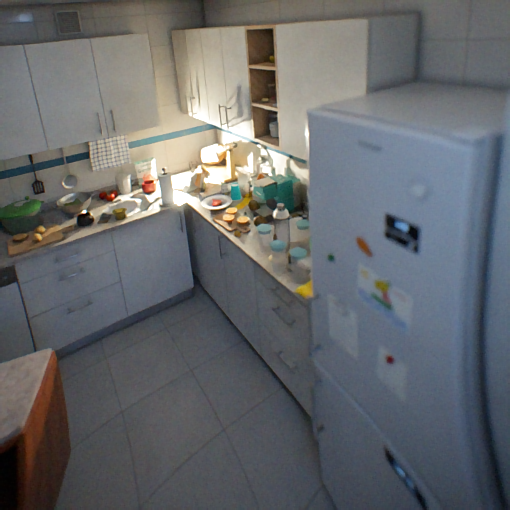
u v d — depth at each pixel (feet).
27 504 5.559
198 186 9.933
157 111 9.673
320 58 5.792
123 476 6.767
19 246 8.097
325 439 5.906
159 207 9.408
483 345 3.815
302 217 8.289
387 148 3.678
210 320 9.714
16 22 8.642
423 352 3.866
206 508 6.297
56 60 8.252
